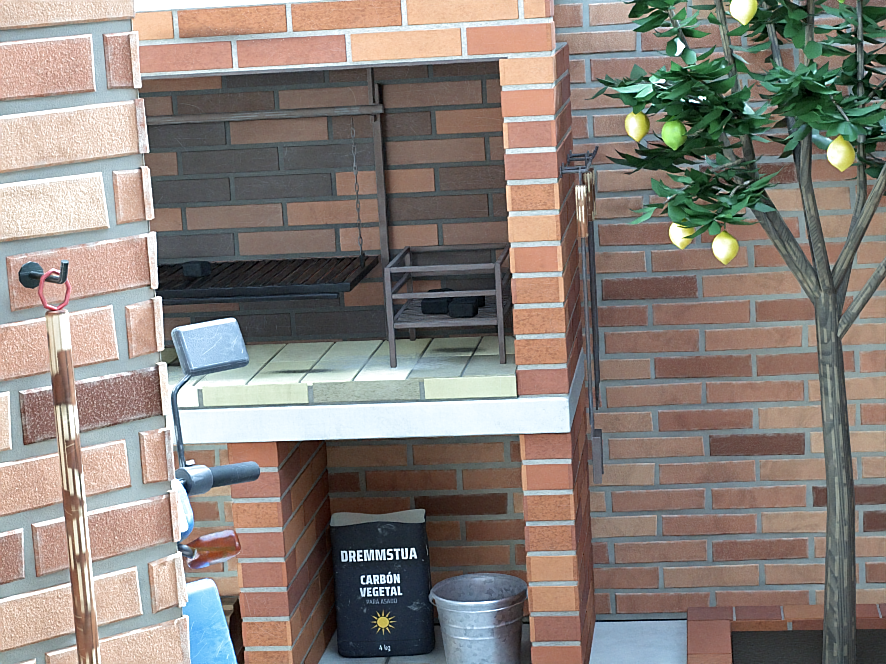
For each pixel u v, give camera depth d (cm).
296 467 499.4
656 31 469.7
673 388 525.8
